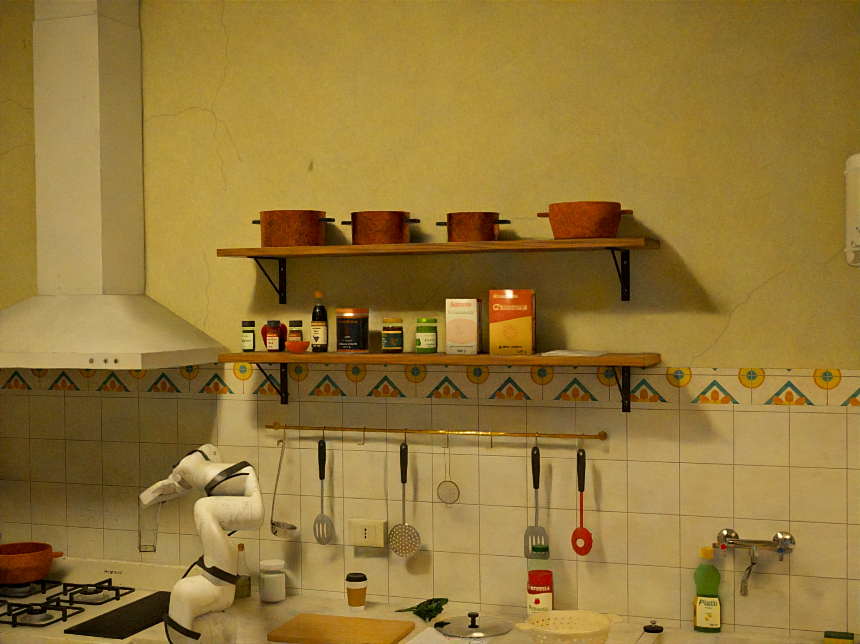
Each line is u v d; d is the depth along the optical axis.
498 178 3.622
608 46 3.494
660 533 3.473
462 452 3.677
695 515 3.437
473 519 3.670
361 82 3.768
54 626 3.619
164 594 3.951
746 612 3.395
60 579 4.171
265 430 3.911
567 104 3.542
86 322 3.710
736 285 3.388
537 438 3.593
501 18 3.604
